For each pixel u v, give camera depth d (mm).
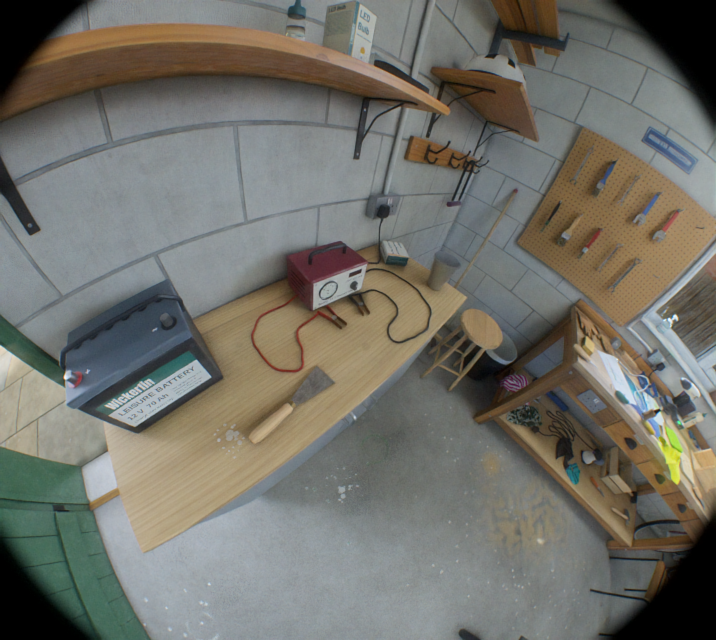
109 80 96
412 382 1479
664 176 324
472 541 788
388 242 843
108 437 269
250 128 311
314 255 578
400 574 676
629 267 623
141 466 262
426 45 339
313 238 647
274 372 459
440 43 347
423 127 589
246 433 361
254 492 562
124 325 260
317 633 433
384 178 664
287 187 465
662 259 470
